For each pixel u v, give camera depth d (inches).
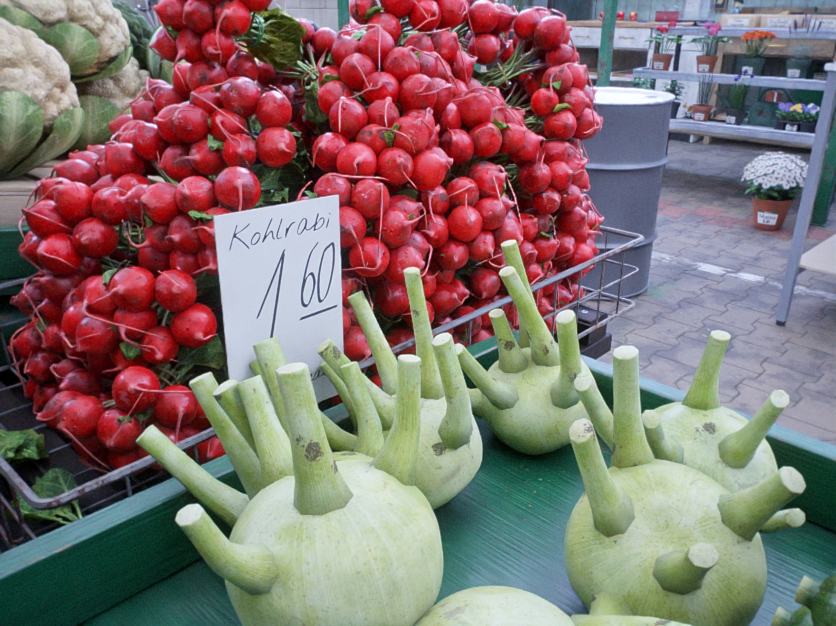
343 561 10.05
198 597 14.90
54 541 13.49
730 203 161.29
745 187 175.09
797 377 86.29
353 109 20.74
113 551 14.16
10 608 12.92
